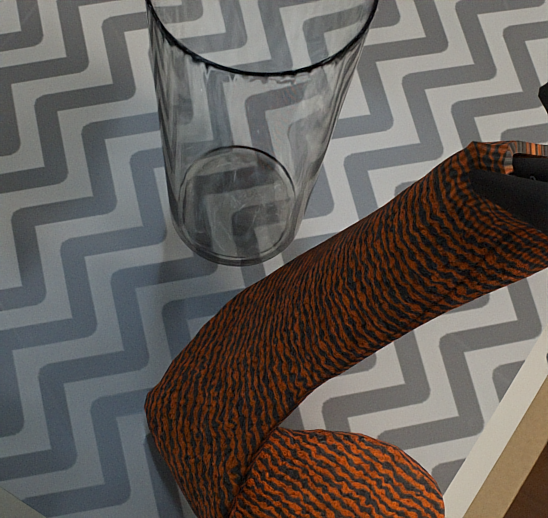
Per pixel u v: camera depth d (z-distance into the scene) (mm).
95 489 645
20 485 643
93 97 731
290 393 594
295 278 606
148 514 642
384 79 747
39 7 752
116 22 751
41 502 640
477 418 672
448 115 741
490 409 674
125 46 745
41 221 699
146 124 726
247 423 605
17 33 744
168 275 692
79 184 709
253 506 638
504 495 658
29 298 682
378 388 675
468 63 755
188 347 656
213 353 637
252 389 606
